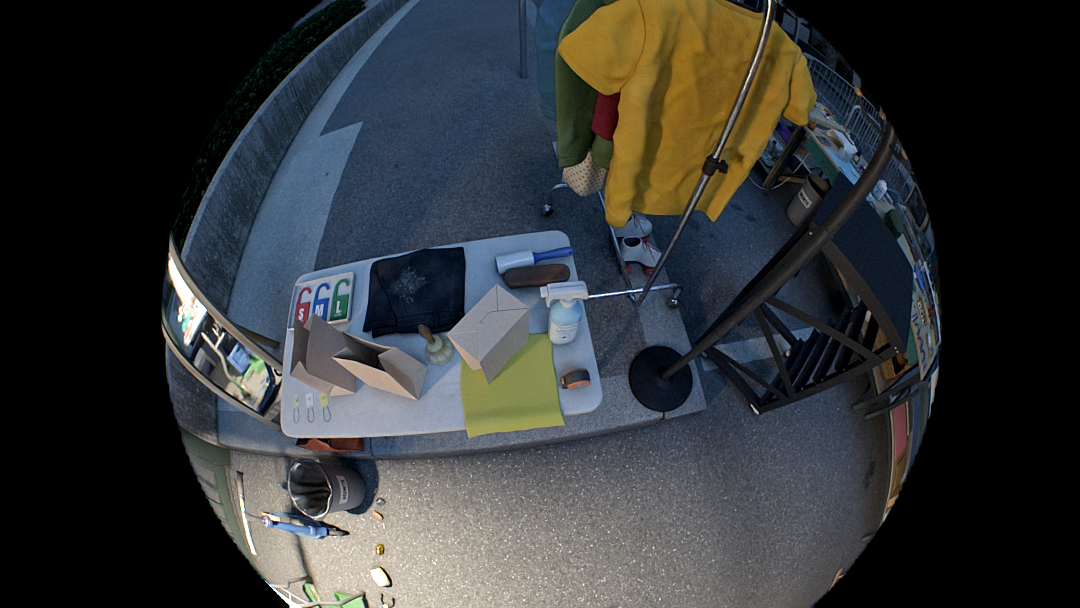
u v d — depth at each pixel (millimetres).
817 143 1462
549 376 839
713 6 366
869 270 669
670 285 1424
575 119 839
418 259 933
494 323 667
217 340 814
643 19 420
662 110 636
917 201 1998
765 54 446
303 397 784
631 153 697
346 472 1241
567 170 1260
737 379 1474
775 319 1613
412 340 869
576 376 773
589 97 799
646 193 889
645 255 1564
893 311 617
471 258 978
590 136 941
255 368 1026
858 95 225
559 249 951
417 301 880
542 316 907
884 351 665
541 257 945
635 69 515
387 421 777
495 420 786
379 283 904
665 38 449
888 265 689
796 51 407
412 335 875
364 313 898
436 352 811
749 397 1448
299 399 780
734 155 769
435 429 777
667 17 405
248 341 936
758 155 737
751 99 577
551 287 647
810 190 1789
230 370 920
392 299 886
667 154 753
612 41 467
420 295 888
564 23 558
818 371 1040
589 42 485
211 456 1034
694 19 400
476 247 995
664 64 512
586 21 455
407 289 891
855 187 367
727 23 397
